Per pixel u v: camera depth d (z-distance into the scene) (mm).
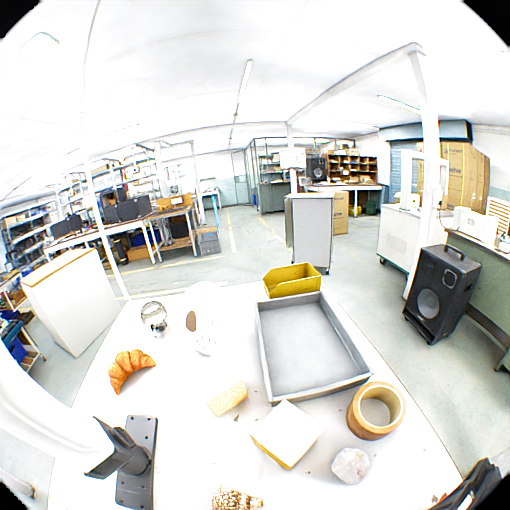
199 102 2059
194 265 2788
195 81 1463
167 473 174
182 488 152
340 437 217
